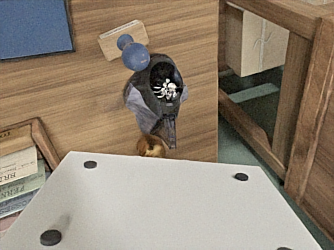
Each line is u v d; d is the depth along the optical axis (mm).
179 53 436
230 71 1304
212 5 412
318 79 548
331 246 679
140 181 133
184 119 509
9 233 93
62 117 431
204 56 453
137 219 105
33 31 344
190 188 130
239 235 102
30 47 353
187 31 421
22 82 384
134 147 507
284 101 692
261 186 138
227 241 98
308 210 709
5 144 385
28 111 409
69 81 404
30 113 411
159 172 143
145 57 331
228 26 995
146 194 122
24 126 406
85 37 379
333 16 496
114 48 376
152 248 92
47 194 116
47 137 427
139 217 107
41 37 351
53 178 128
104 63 407
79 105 429
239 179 142
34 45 353
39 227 97
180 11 401
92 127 457
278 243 100
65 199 114
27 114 411
